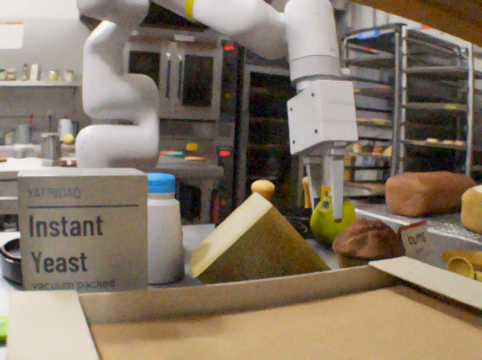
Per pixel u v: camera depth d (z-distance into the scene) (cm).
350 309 32.6
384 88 267.4
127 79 89.6
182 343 26.3
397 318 30.6
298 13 64.4
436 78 256.5
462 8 36.2
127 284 33.0
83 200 31.0
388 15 349.1
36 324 22.2
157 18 410.8
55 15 376.0
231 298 32.7
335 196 61.4
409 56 255.1
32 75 351.0
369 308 32.7
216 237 46.4
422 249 61.3
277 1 480.2
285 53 72.0
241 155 385.6
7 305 36.6
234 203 395.4
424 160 270.1
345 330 28.8
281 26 67.5
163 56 322.9
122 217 32.3
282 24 67.8
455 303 33.8
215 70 343.0
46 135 167.6
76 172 32.1
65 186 30.3
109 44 87.2
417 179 78.4
